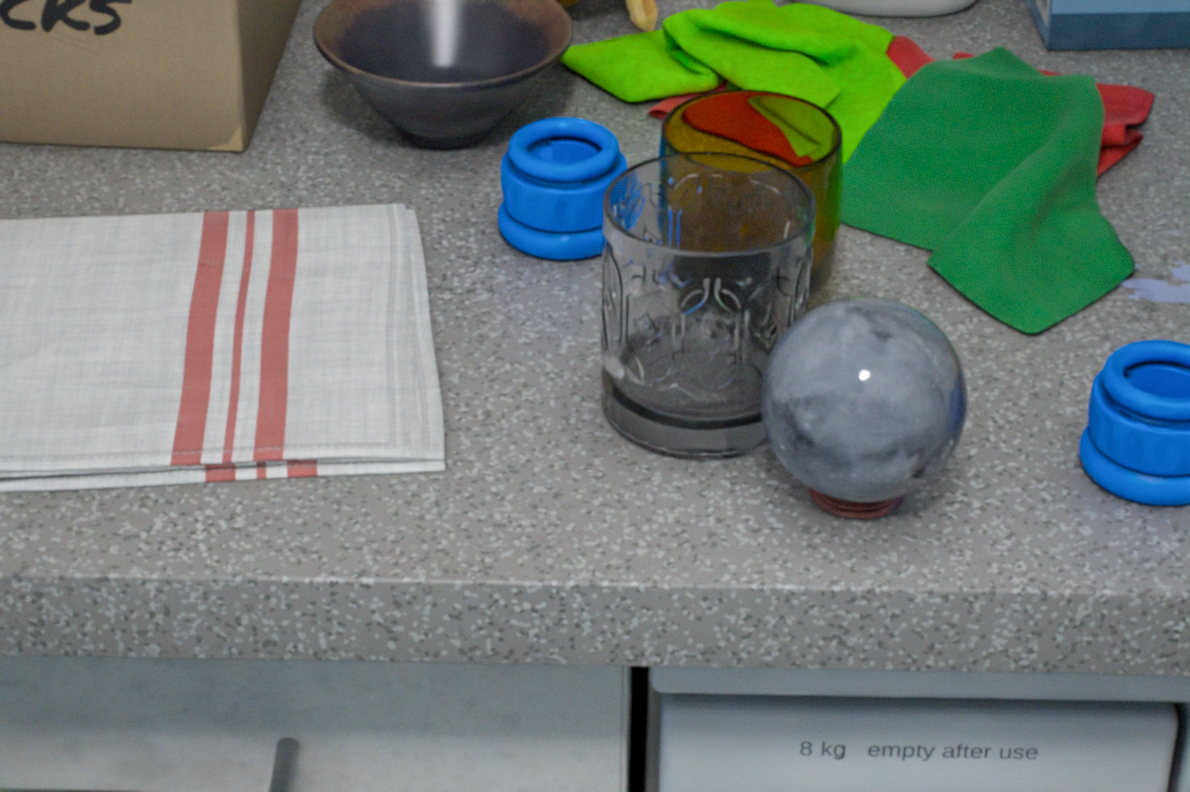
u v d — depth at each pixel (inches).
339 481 41.79
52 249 47.20
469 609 39.97
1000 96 50.60
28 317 45.31
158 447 41.96
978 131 50.27
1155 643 40.12
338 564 40.01
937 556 40.31
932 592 39.66
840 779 43.56
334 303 45.62
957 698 43.17
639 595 39.77
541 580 39.72
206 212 48.52
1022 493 41.69
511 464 42.22
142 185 49.63
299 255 47.01
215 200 49.18
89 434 42.24
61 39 49.60
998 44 54.89
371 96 49.72
